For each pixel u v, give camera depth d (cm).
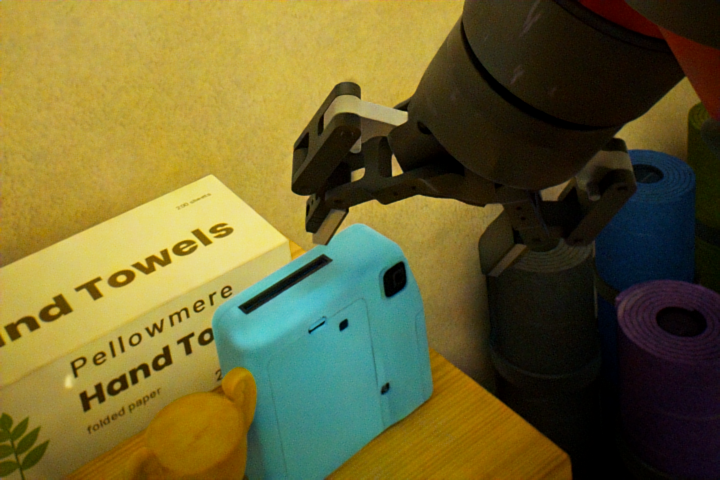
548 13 32.0
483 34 34.9
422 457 57.9
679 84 128.6
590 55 32.0
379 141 44.4
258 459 54.5
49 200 78.2
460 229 110.4
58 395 57.9
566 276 94.1
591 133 35.7
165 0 79.2
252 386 50.0
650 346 84.0
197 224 67.1
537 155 36.7
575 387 99.3
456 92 37.3
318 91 91.9
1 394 55.8
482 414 60.2
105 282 62.7
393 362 57.6
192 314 61.6
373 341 56.3
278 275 54.7
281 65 88.3
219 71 84.4
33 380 56.6
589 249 96.0
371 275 54.8
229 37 84.0
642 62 31.9
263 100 88.2
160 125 82.4
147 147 82.2
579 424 102.2
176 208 69.2
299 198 94.3
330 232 46.5
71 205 79.5
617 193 42.7
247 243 64.4
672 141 131.5
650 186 105.1
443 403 61.2
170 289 61.2
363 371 56.5
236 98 86.4
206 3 81.6
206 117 85.0
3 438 56.7
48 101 75.7
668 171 106.3
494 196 43.7
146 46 79.4
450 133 38.1
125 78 79.1
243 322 51.6
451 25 100.2
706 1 12.0
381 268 55.2
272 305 52.5
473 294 115.1
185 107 83.4
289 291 53.3
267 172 91.0
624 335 85.9
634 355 85.2
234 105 86.4
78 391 58.6
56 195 78.4
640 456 89.7
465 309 115.0
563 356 98.0
